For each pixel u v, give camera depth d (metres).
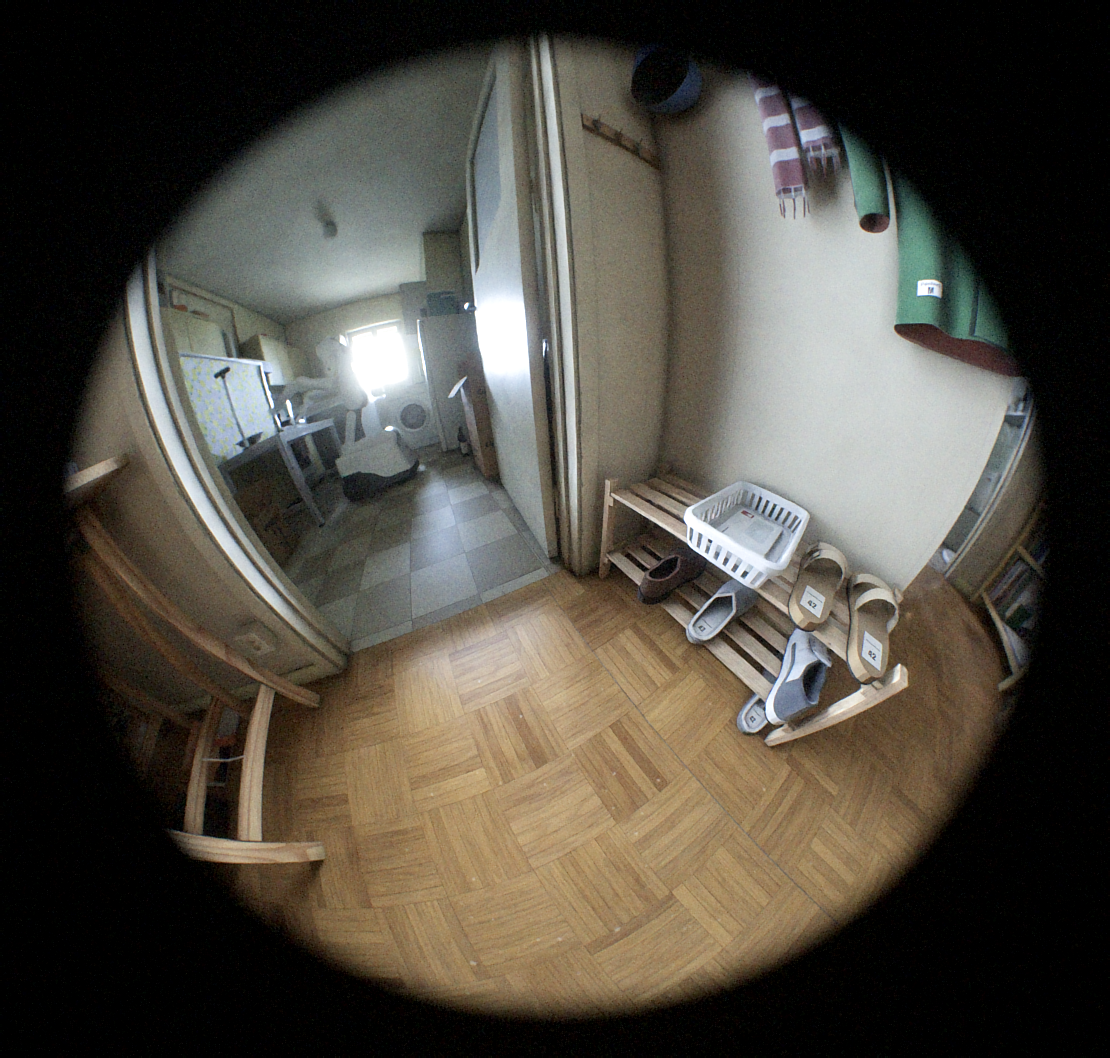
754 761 0.259
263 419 1.056
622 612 0.652
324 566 0.866
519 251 0.324
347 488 1.421
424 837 0.187
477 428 1.347
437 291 1.437
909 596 0.370
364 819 0.180
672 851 0.163
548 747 0.369
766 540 0.360
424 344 1.641
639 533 0.854
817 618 0.199
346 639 0.545
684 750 0.326
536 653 0.563
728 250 0.237
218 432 0.582
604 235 0.279
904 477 0.148
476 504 1.270
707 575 0.661
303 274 0.936
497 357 0.738
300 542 1.065
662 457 0.695
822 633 0.198
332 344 0.910
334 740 0.305
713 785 0.249
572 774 0.319
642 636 0.579
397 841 0.165
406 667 0.513
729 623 0.446
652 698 0.437
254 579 0.266
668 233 0.305
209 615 0.190
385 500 1.450
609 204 0.232
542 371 0.513
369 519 1.233
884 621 0.152
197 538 0.149
